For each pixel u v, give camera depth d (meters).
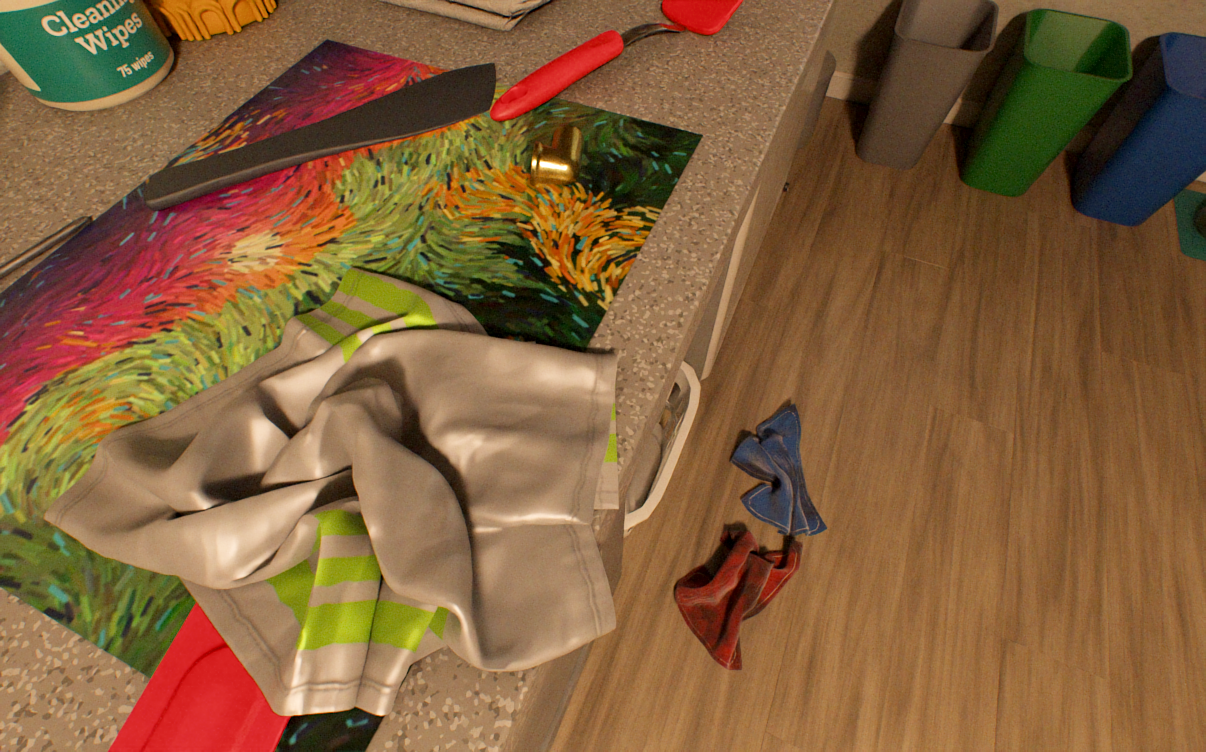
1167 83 1.348
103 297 0.335
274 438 0.272
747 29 0.490
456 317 0.316
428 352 0.290
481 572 0.247
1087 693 1.013
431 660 0.233
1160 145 1.428
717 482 1.228
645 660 1.047
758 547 1.110
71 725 0.222
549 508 0.253
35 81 0.411
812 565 1.134
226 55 0.475
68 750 0.217
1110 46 1.511
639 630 1.074
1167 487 1.214
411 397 0.292
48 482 0.274
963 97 1.817
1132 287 1.507
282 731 0.215
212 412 0.291
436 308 0.311
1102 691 1.015
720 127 0.418
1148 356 1.391
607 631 0.243
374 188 0.384
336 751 0.216
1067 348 1.406
